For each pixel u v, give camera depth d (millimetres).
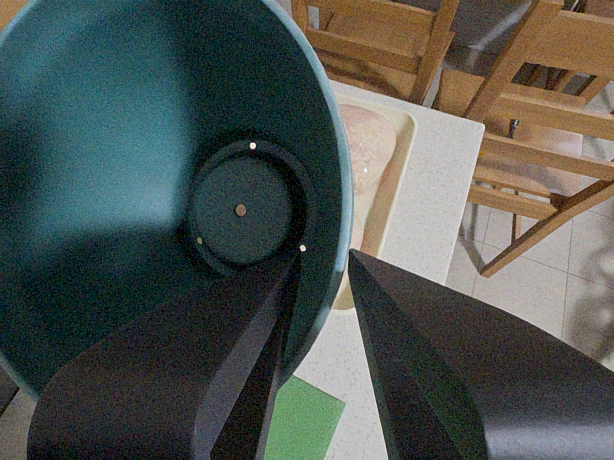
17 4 260
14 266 143
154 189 200
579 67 486
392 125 325
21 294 141
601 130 573
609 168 647
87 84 150
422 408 71
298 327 132
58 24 124
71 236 168
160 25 134
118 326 162
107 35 135
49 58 133
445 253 275
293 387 231
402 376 77
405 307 61
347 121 283
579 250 1231
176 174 204
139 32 137
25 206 151
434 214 291
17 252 146
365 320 89
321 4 752
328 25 1113
